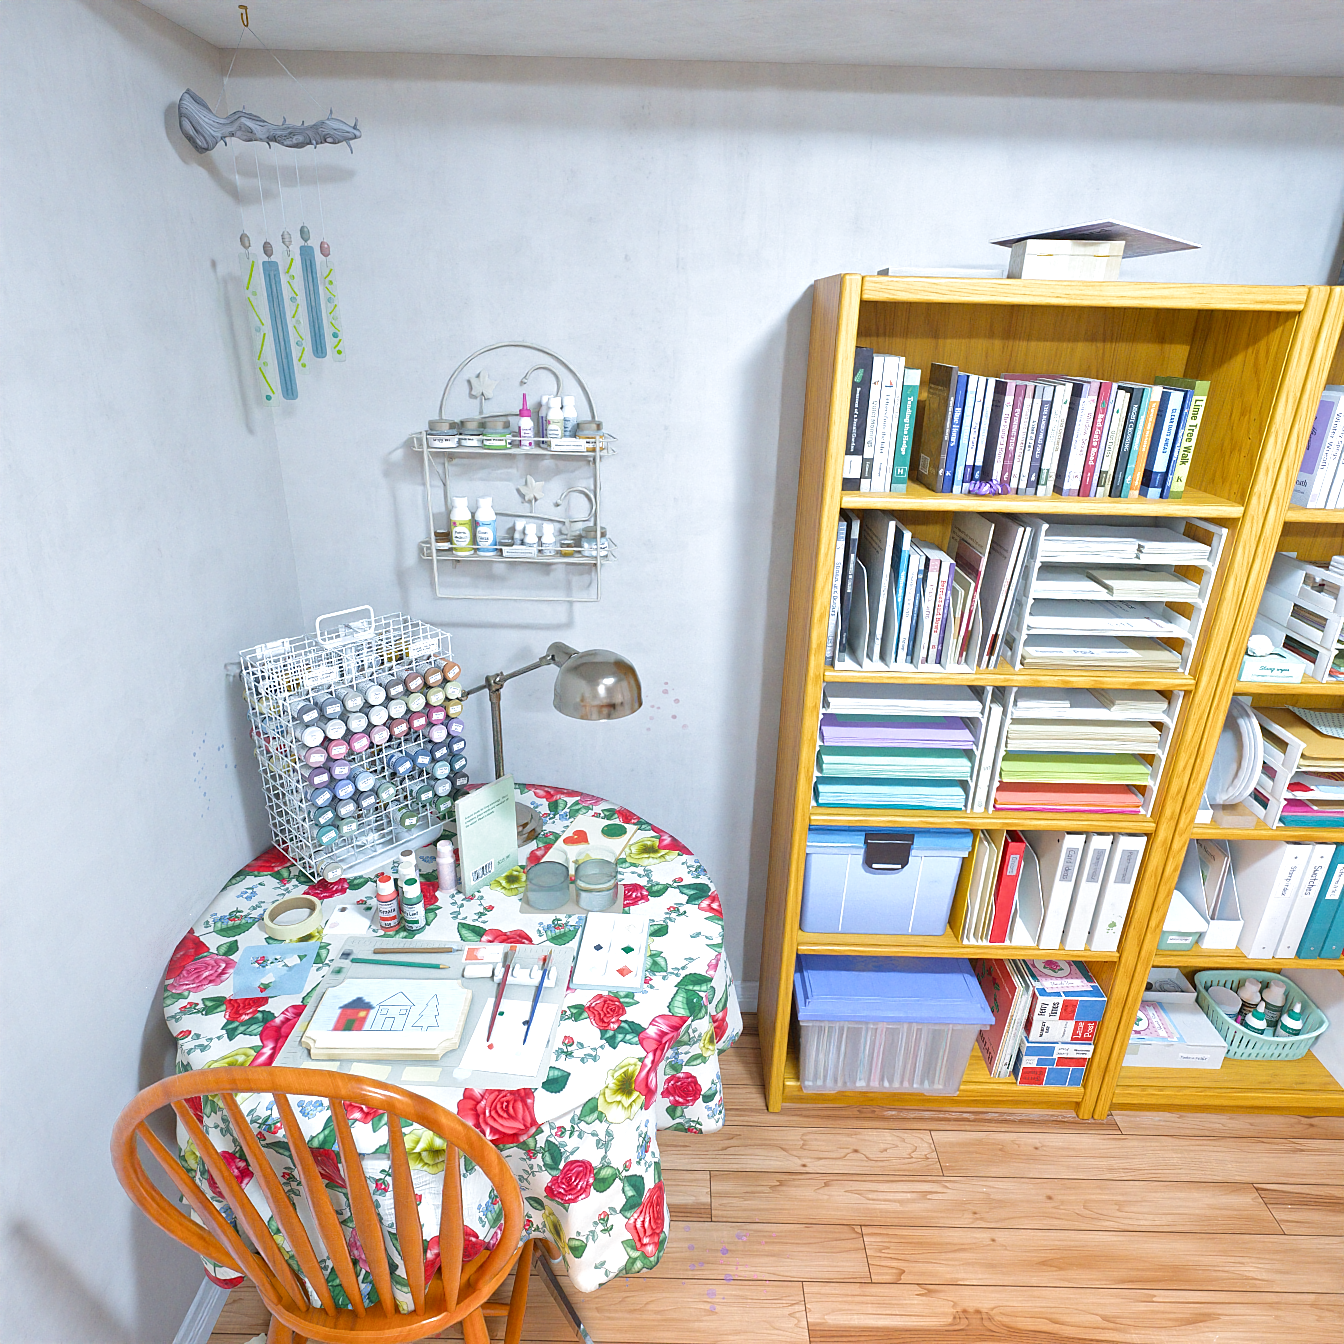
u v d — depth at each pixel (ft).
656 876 5.502
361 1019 4.256
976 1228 5.897
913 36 4.487
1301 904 6.003
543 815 6.139
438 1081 3.996
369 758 5.564
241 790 5.483
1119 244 4.491
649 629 6.350
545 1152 3.916
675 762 6.774
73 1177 3.999
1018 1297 5.485
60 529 3.811
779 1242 5.775
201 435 4.922
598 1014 4.410
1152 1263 5.705
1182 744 5.477
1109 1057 6.500
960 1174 6.267
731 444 5.836
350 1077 3.017
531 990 4.546
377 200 5.291
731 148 5.172
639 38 4.634
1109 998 6.294
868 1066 6.444
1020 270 4.622
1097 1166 6.353
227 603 5.254
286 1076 2.981
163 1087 3.031
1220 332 5.193
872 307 5.428
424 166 5.220
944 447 4.965
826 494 4.867
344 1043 4.115
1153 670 5.435
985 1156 6.408
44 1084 3.796
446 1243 3.616
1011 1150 6.459
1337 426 4.803
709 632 6.356
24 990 3.664
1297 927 6.078
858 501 4.912
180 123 4.415
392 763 5.345
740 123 5.123
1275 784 5.744
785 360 5.629
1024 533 5.101
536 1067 4.081
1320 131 5.118
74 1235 4.016
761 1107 6.758
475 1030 4.281
